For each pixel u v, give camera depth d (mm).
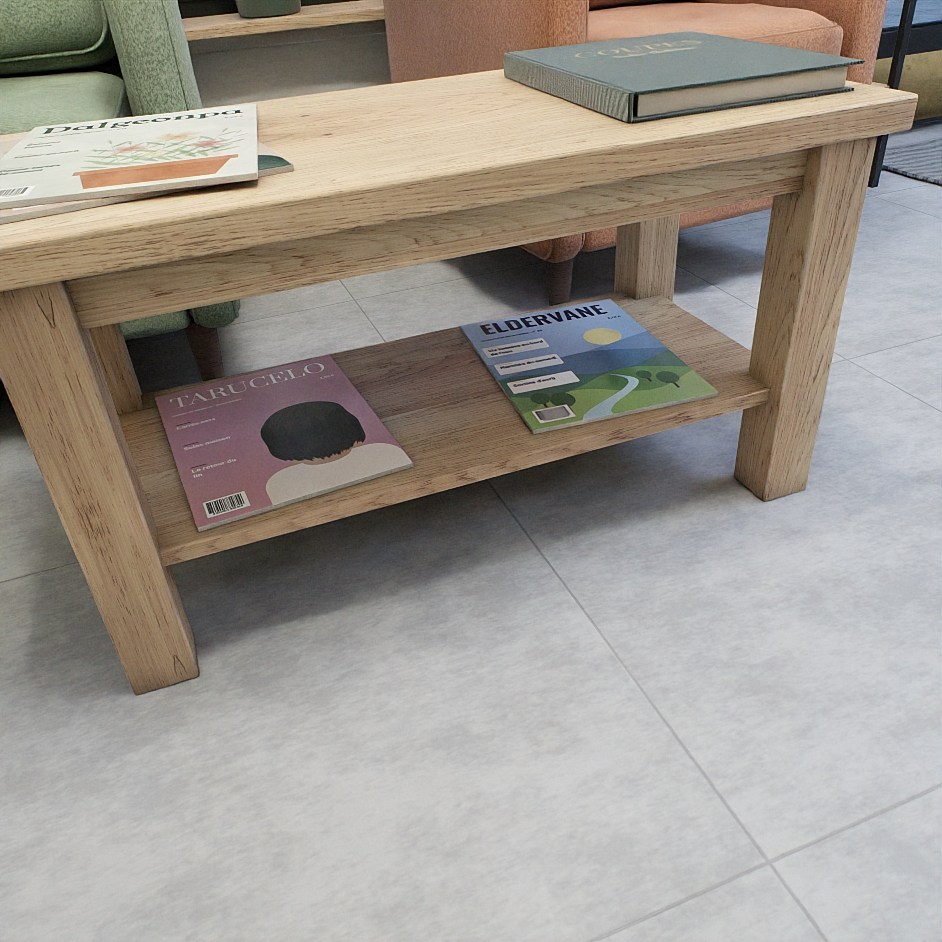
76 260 549
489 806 659
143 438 894
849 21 1287
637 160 659
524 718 729
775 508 952
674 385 907
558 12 1062
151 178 603
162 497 799
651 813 646
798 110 703
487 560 908
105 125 783
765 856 611
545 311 1092
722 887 594
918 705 714
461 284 1580
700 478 1010
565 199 698
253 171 601
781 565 872
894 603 816
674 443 1078
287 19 1542
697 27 1193
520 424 869
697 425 1111
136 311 618
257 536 758
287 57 1663
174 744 729
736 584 852
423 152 663
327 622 843
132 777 703
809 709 718
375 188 596
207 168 617
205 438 875
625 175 662
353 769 696
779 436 913
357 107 837
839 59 751
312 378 974
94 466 647
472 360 999
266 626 844
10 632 860
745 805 646
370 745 715
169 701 770
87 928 598
